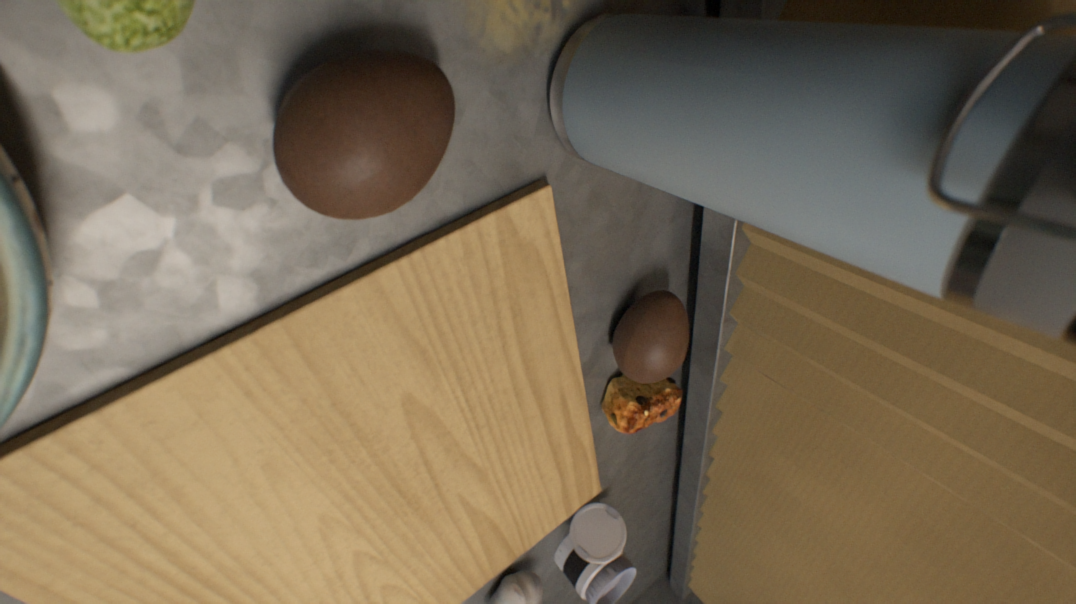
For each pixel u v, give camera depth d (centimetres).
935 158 12.5
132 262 19.0
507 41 23.8
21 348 14.9
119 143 17.2
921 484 34.0
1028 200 11.6
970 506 32.0
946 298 15.1
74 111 16.1
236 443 24.0
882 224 14.5
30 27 14.7
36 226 14.9
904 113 13.5
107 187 17.5
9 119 15.3
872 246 15.3
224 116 18.6
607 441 49.2
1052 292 12.0
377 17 20.1
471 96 24.1
